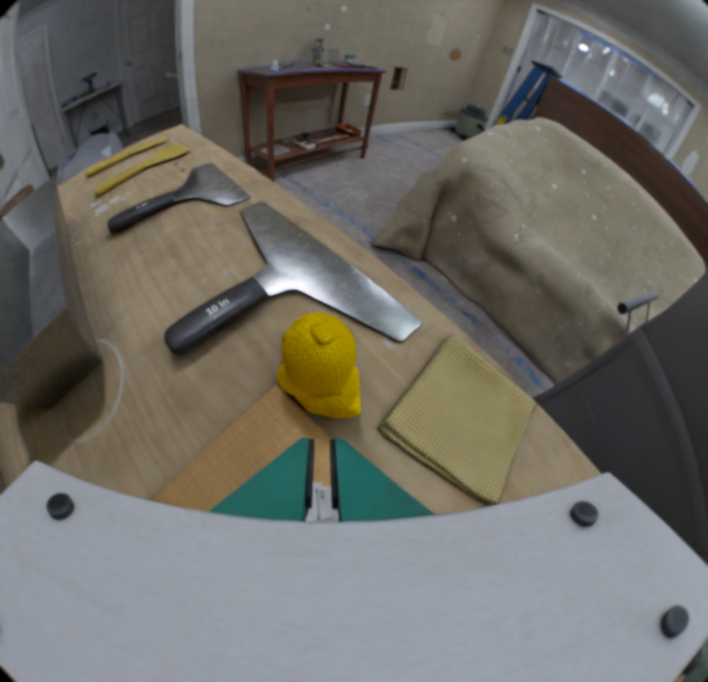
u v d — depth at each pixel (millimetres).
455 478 199
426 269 1472
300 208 338
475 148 981
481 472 206
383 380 239
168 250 276
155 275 256
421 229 1298
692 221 816
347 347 173
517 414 231
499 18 1650
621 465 496
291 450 97
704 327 281
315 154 1996
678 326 342
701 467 271
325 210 1605
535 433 233
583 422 619
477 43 1951
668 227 766
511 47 1884
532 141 994
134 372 204
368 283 286
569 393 661
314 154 1994
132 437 178
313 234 315
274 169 1743
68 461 150
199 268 269
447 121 2904
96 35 887
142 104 2196
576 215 1009
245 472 181
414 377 244
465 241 1240
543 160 1008
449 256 1384
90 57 1088
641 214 840
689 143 1072
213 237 294
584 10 880
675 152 1287
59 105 1248
